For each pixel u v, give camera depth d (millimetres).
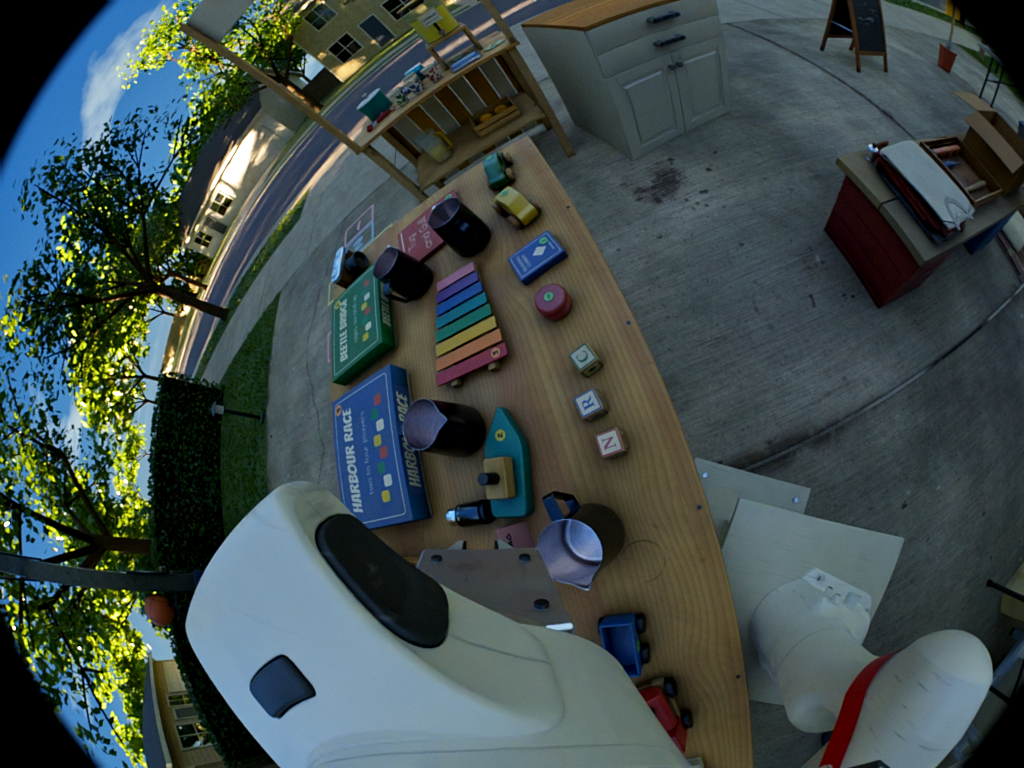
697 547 354
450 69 1024
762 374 961
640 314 1210
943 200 282
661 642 337
